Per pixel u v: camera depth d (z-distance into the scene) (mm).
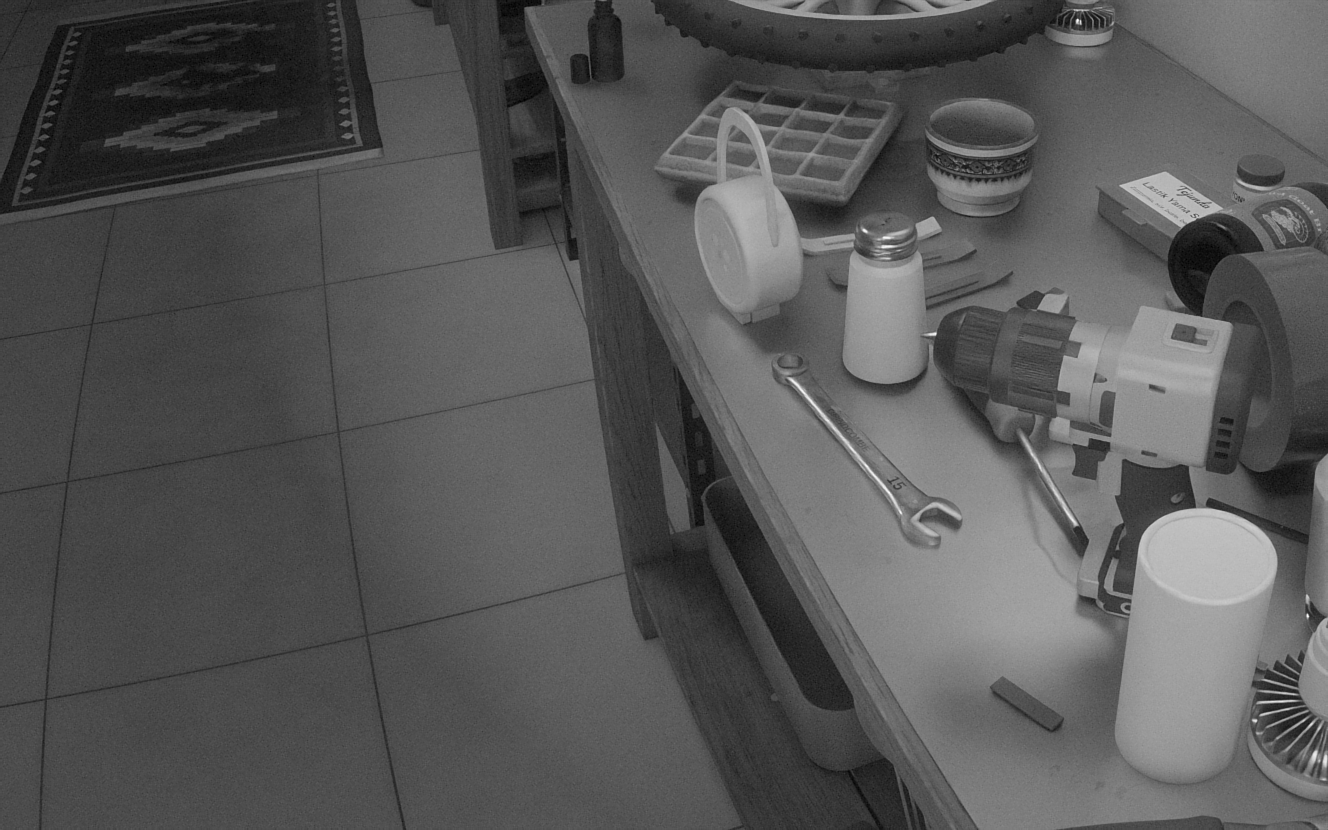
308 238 2394
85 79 2863
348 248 2385
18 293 2032
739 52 1085
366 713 1410
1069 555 697
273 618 1513
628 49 1266
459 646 1549
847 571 666
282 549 1634
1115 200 1033
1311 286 742
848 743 1301
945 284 935
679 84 1204
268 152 2672
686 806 1387
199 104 2832
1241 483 767
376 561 1657
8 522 1525
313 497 1746
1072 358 617
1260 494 758
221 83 2950
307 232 2413
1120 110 1246
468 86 2639
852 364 818
